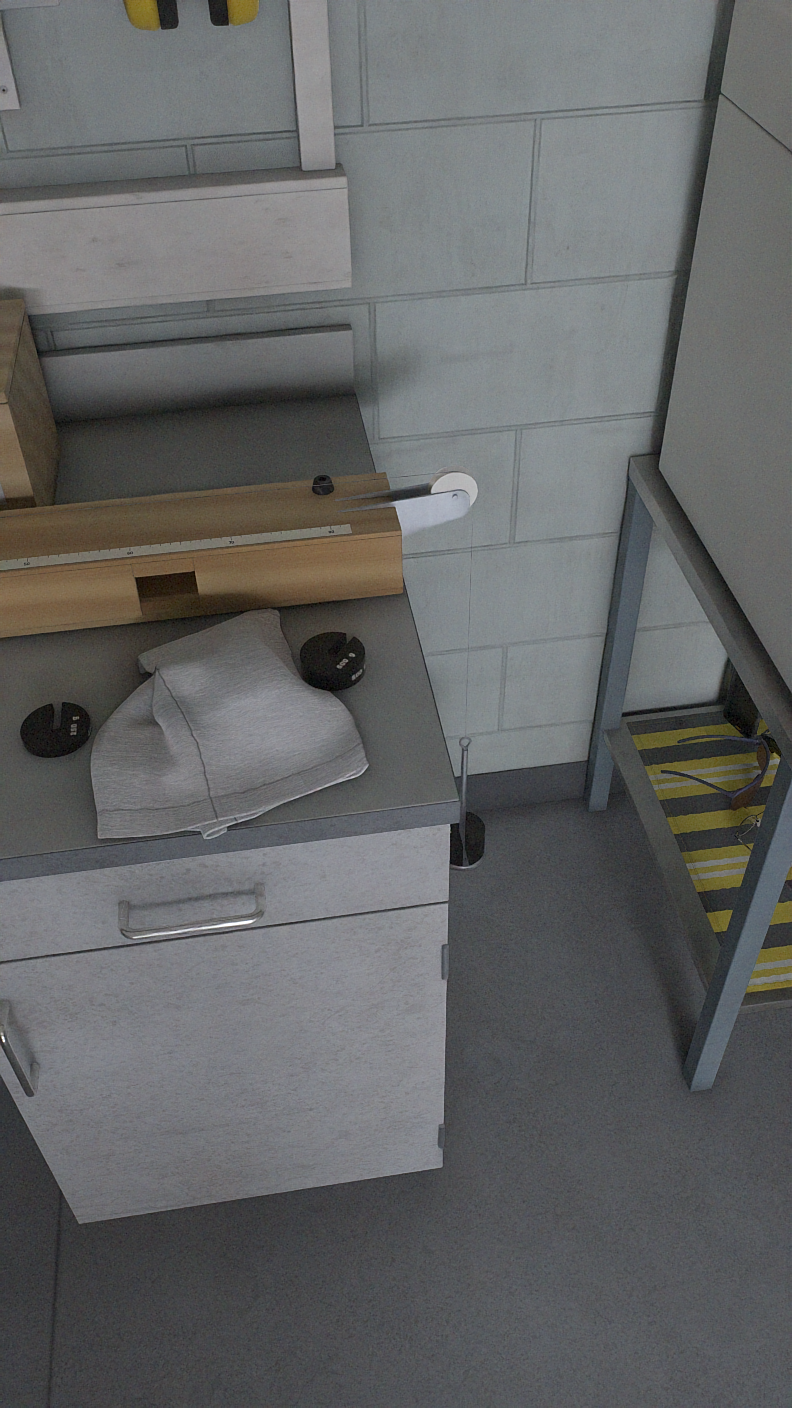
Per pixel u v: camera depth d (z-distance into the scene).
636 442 1.654
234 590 1.160
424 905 1.148
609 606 1.865
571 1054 1.799
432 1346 1.502
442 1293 1.549
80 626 1.163
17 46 1.202
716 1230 1.600
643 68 1.307
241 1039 1.267
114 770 0.988
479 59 1.275
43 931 1.084
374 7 1.225
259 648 1.070
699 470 1.460
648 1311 1.526
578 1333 1.509
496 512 1.704
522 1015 1.851
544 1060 1.793
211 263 1.338
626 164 1.378
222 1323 1.528
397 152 1.330
